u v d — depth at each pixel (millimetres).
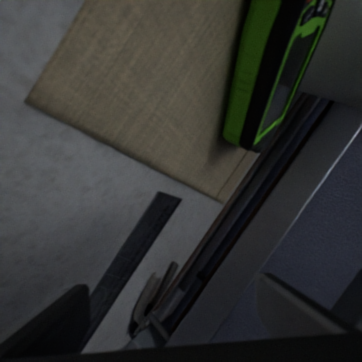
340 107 311
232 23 121
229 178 277
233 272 322
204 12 101
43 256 108
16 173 76
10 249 91
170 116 123
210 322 320
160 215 181
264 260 308
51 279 122
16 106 66
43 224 97
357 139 507
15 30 57
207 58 121
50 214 97
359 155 498
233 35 128
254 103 143
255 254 315
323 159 305
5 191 77
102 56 76
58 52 66
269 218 318
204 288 336
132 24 78
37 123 73
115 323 249
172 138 136
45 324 60
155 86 102
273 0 107
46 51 64
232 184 305
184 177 179
